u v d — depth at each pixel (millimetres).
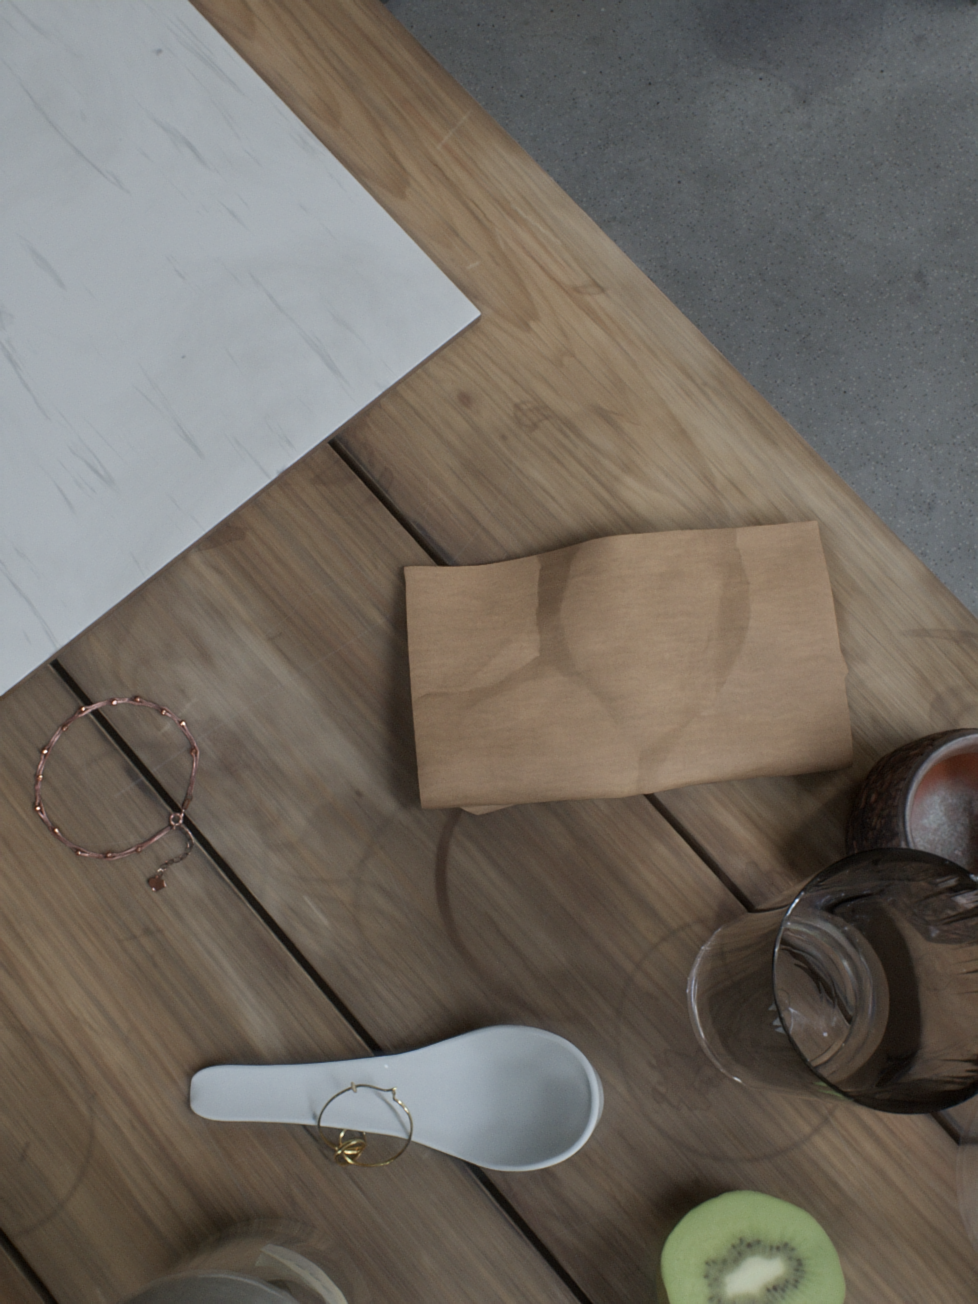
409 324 589
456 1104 525
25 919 540
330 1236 518
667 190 1571
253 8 626
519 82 1596
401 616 568
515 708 544
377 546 574
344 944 541
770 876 549
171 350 584
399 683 563
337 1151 516
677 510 580
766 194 1572
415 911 544
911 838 493
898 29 1620
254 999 536
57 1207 519
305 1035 533
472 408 588
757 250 1558
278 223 597
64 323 586
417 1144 526
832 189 1575
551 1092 515
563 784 538
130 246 594
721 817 554
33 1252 515
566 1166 525
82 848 546
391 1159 518
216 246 595
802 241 1561
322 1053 532
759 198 1571
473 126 615
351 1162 519
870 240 1563
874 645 570
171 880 545
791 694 550
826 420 1517
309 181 602
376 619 568
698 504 581
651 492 581
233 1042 532
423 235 604
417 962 540
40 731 556
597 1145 527
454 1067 527
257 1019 534
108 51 613
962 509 1499
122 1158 523
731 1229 496
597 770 538
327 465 581
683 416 589
